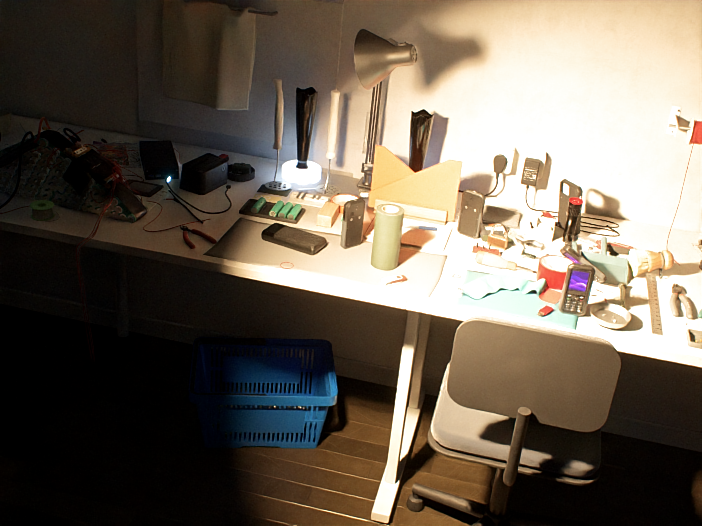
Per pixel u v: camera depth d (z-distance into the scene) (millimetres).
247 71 2658
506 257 2352
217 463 2661
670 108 2469
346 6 2554
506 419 2199
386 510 2496
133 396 2906
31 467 2579
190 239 2288
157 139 2871
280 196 2567
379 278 2190
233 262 2201
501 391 1982
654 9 2369
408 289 2155
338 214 2488
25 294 3272
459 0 2474
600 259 2365
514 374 1956
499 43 2500
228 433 2695
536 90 2532
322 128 2708
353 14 2559
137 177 2598
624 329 2081
